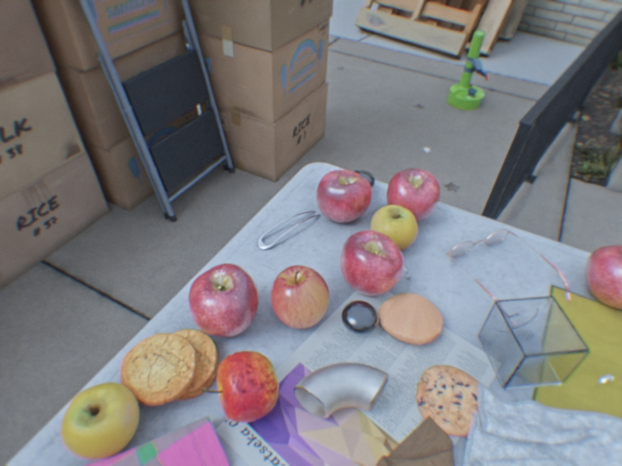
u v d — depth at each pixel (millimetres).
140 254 1655
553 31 3594
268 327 574
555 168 2215
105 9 1394
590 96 2826
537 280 657
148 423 477
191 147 1784
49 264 1615
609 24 1919
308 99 2011
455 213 765
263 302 604
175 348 502
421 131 2431
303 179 820
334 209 686
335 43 3355
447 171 2154
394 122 2492
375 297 619
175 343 506
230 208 1875
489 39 3160
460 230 732
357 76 2930
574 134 2478
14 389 1253
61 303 1476
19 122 1355
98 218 1782
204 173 1892
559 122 2116
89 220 1743
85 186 1665
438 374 519
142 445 442
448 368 526
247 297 520
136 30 1529
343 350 554
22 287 1518
